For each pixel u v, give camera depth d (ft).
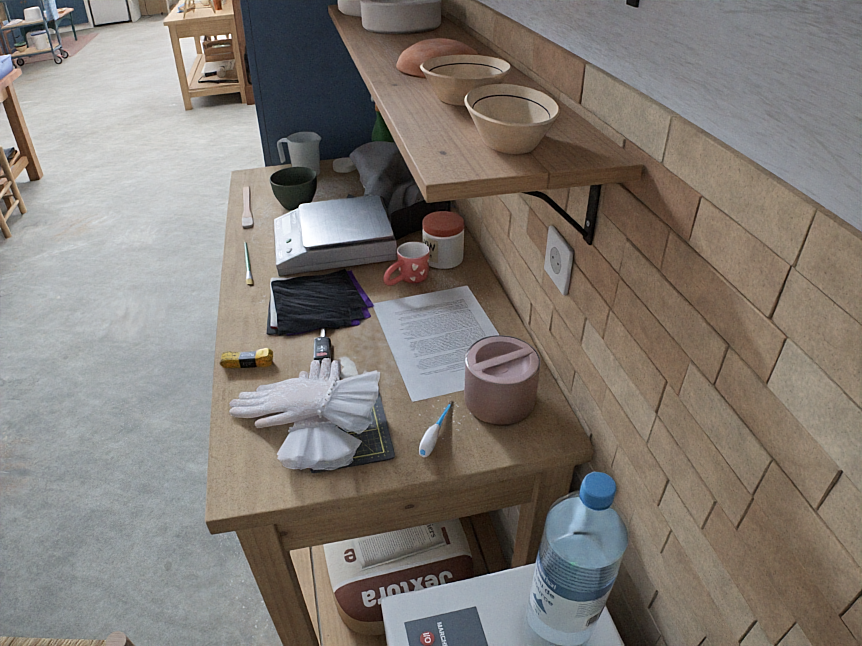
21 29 23.106
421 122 2.614
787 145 1.590
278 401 3.166
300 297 4.082
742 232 1.783
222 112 16.156
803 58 1.472
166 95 17.752
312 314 3.933
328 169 5.924
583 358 3.095
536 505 3.397
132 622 5.046
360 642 4.469
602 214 2.671
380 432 3.174
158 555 5.606
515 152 2.303
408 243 4.316
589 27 2.566
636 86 2.292
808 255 1.532
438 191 2.123
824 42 1.394
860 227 1.394
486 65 2.936
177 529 5.849
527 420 3.245
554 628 2.188
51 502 6.059
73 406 7.222
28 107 17.722
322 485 2.915
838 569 1.532
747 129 1.737
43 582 5.308
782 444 1.728
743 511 1.948
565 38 2.809
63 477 6.333
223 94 17.538
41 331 8.449
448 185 2.117
